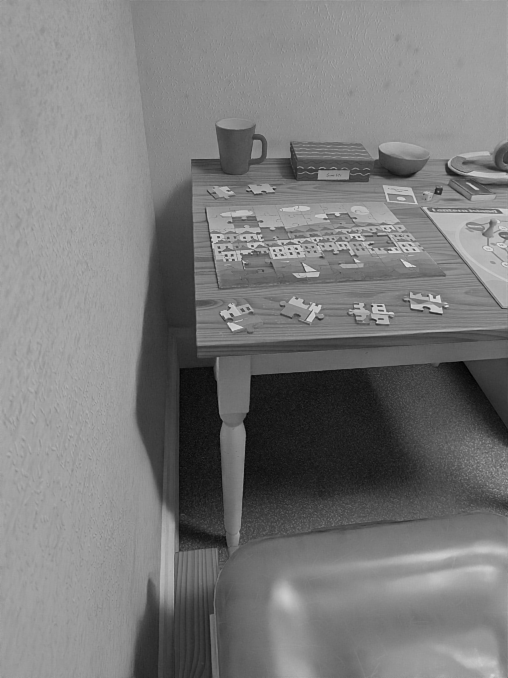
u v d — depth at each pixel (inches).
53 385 12.67
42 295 12.18
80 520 14.38
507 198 36.51
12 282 10.24
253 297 24.31
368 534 18.03
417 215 33.10
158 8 33.33
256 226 30.68
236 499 34.38
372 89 39.31
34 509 10.71
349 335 22.16
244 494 45.78
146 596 26.23
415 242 29.51
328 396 56.49
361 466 48.81
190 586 23.77
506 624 15.49
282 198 34.43
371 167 36.67
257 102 38.95
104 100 21.91
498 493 46.69
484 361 56.54
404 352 25.78
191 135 40.19
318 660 14.56
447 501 45.85
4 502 9.16
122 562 20.29
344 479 47.51
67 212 14.90
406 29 36.29
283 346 21.99
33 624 10.07
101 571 16.50
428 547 17.47
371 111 40.63
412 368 60.91
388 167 38.34
